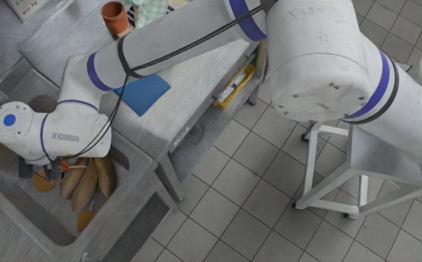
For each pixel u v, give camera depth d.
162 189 1.270
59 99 0.766
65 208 1.095
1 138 0.676
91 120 0.738
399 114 0.532
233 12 0.535
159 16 1.138
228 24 0.514
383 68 0.472
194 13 0.586
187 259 1.691
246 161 1.892
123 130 0.984
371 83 0.459
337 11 0.427
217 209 1.790
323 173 1.863
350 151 1.042
